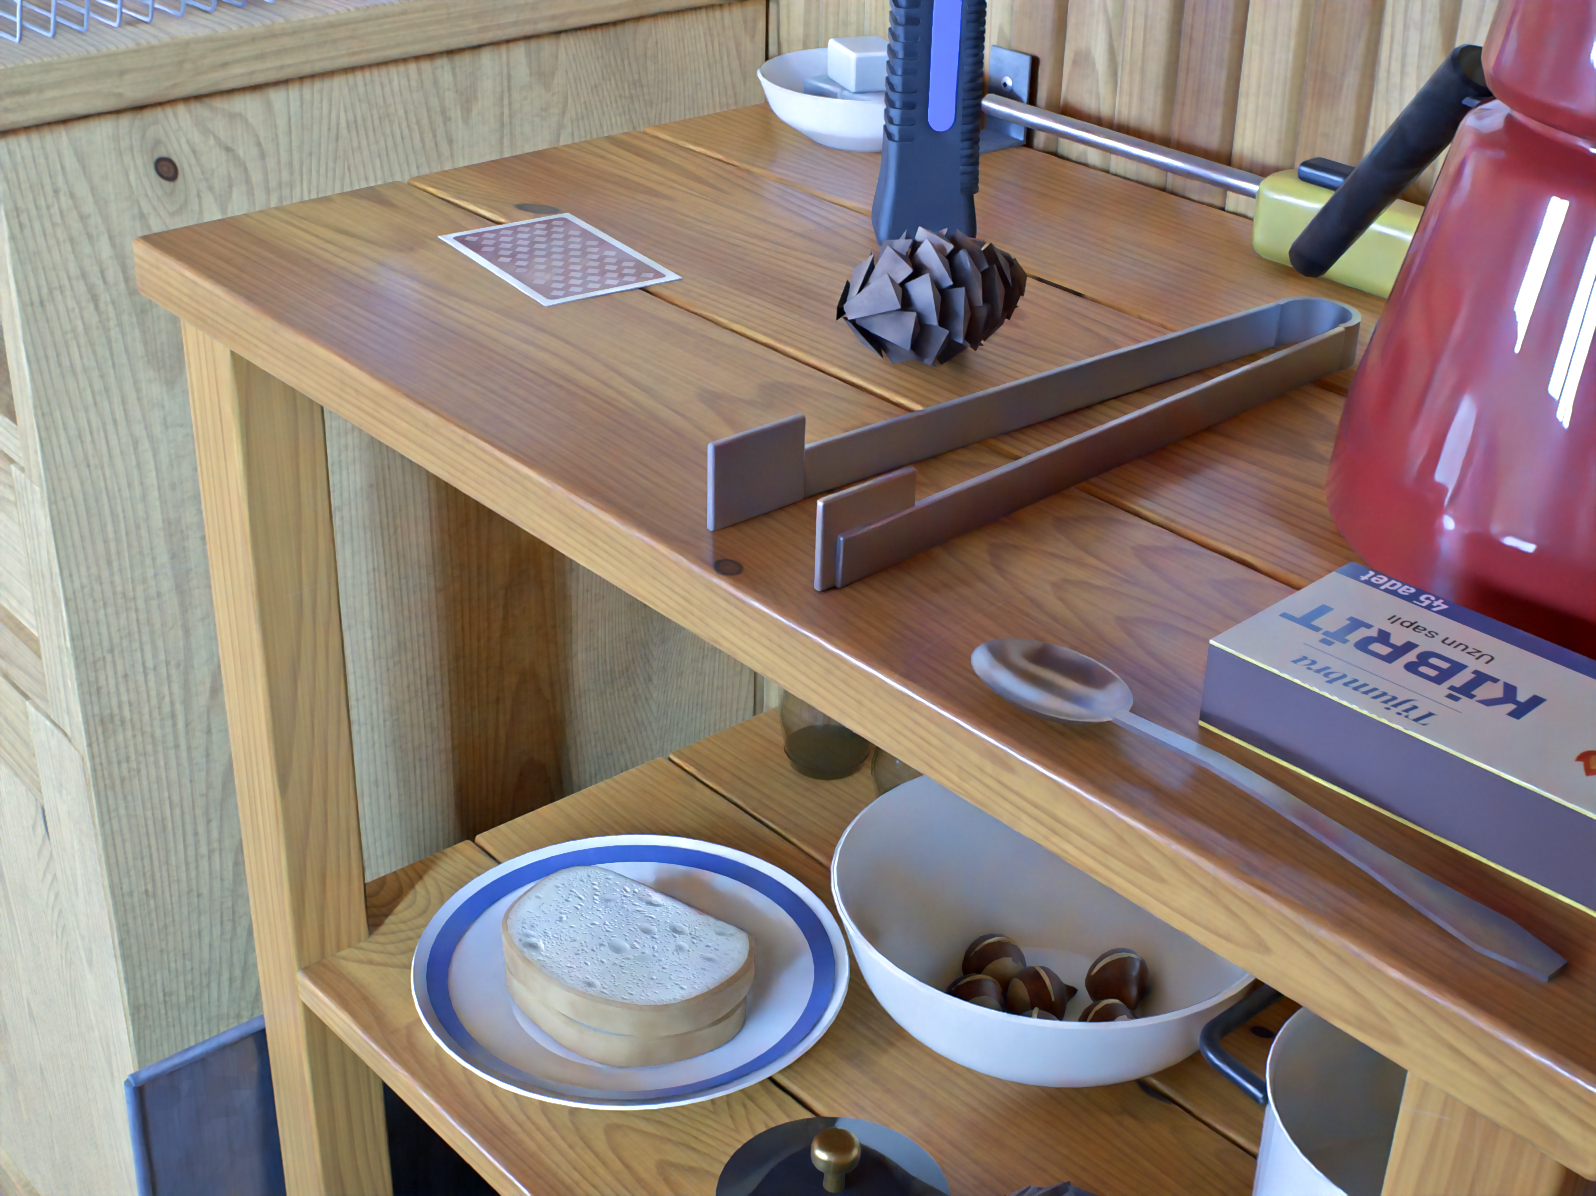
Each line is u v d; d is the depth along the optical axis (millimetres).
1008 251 829
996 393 666
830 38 1041
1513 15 545
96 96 842
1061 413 689
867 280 707
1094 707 525
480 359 720
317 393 738
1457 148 573
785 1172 788
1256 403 699
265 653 876
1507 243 544
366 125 940
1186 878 481
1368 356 608
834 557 578
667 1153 857
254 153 909
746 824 1062
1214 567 599
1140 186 908
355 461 1005
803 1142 803
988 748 520
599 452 656
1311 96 841
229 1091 1014
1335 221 698
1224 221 869
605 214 857
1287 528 622
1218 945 480
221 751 1016
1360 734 489
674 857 1004
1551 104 529
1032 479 625
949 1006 831
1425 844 481
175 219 896
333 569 883
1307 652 509
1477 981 438
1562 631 548
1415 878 463
